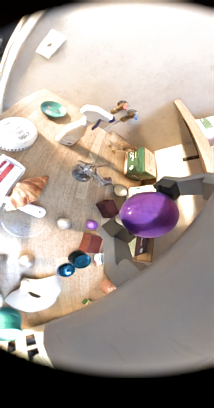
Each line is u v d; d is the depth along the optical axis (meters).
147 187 0.523
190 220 0.483
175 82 0.248
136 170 0.538
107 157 0.509
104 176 0.477
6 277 0.108
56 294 0.159
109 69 0.204
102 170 0.473
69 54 0.112
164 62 0.165
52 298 0.142
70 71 0.189
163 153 0.724
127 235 0.063
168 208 0.064
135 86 0.288
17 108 0.184
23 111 0.203
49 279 0.180
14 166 0.171
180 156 0.639
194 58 0.124
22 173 0.211
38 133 0.260
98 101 0.367
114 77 0.243
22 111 0.201
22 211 0.213
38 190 0.200
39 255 0.208
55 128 0.308
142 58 0.156
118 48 0.114
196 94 0.285
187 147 0.628
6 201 0.159
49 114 0.278
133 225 0.064
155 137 0.625
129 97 0.348
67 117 0.345
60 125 0.323
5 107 0.266
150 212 0.061
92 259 0.336
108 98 0.352
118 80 0.258
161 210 0.062
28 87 0.208
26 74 0.141
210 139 0.323
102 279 0.331
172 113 0.421
